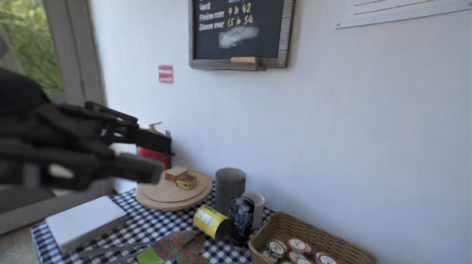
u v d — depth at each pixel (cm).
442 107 44.7
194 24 86.6
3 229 153.2
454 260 48.8
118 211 68.2
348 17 51.6
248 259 56.6
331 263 52.5
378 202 55.7
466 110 42.8
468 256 47.2
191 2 83.7
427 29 44.0
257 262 51.8
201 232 65.4
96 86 173.1
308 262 52.2
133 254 54.7
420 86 46.1
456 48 42.1
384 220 55.7
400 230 53.9
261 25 66.7
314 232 61.3
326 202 65.2
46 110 16.0
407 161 50.0
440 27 42.9
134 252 56.7
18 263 132.5
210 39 82.4
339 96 56.8
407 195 51.4
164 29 102.4
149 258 54.7
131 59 130.7
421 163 48.5
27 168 12.1
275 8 62.6
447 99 44.0
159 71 112.4
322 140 62.2
